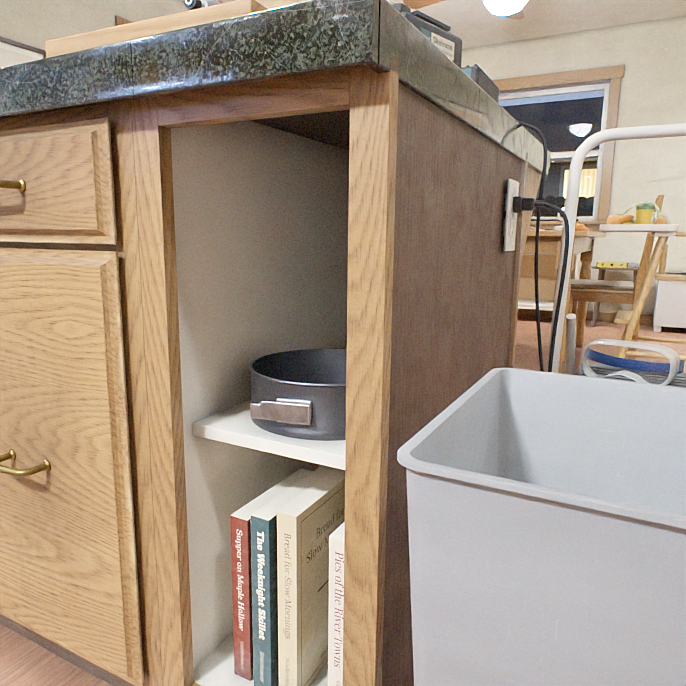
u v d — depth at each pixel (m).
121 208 0.639
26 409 0.752
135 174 0.621
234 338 0.768
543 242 2.648
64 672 0.938
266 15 0.474
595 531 0.321
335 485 0.743
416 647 0.401
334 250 0.994
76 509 0.734
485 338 0.883
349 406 0.536
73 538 0.747
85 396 0.689
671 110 4.506
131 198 0.629
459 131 0.666
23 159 0.675
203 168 0.684
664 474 0.564
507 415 0.631
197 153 0.672
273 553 0.690
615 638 0.328
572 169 1.080
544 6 4.211
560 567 0.335
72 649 0.807
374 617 0.561
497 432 0.625
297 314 0.905
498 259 0.911
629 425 0.574
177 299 0.644
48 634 0.813
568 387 0.598
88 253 0.660
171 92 0.543
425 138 0.570
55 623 0.800
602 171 4.804
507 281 0.989
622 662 0.329
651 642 0.319
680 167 4.537
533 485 0.333
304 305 0.922
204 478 0.741
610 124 4.707
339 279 1.021
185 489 0.687
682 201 4.566
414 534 0.381
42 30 3.264
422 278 0.601
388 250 0.499
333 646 0.663
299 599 0.685
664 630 0.314
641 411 0.568
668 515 0.298
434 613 0.385
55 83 0.608
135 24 0.608
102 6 3.595
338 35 0.447
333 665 0.667
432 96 0.559
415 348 0.603
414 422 0.623
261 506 0.733
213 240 0.712
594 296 3.231
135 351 0.665
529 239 2.675
